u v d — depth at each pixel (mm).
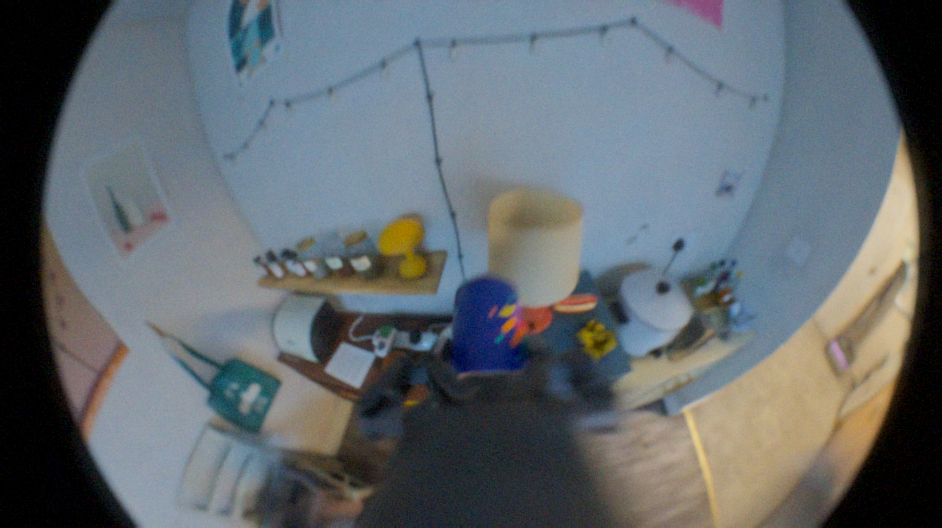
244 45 200
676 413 677
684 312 376
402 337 711
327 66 302
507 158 440
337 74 318
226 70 225
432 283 495
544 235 265
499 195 497
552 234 264
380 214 547
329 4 209
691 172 392
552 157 430
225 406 304
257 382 491
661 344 406
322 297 852
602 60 286
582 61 295
